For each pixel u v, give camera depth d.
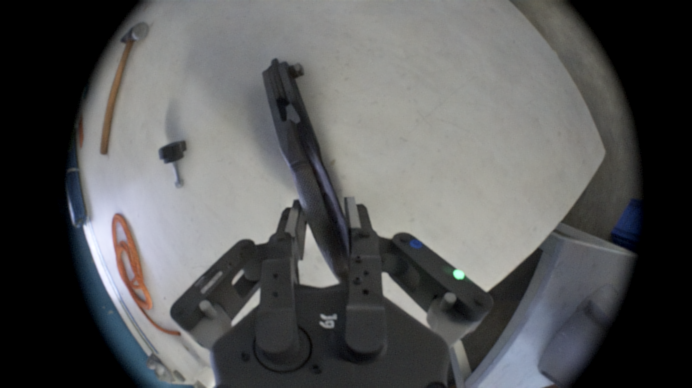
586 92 0.639
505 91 0.132
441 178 0.150
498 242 0.149
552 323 0.202
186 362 0.262
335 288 0.081
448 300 0.071
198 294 0.067
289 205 0.169
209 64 0.166
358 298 0.069
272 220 0.173
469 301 0.069
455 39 0.133
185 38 0.167
